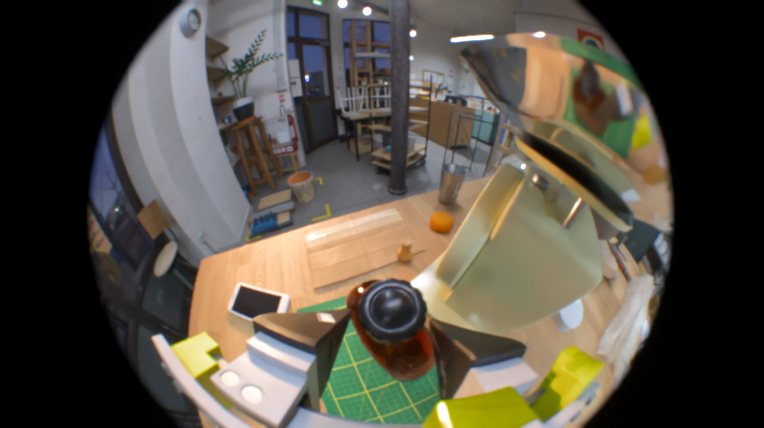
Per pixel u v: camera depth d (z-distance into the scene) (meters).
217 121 1.336
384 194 1.872
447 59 3.240
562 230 0.072
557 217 0.082
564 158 0.054
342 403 0.131
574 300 0.058
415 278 0.274
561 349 0.118
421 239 0.368
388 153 2.027
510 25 1.124
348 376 0.167
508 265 0.113
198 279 0.251
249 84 1.355
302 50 1.744
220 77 1.010
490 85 0.068
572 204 0.095
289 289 0.276
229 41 0.697
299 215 1.642
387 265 0.321
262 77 1.388
